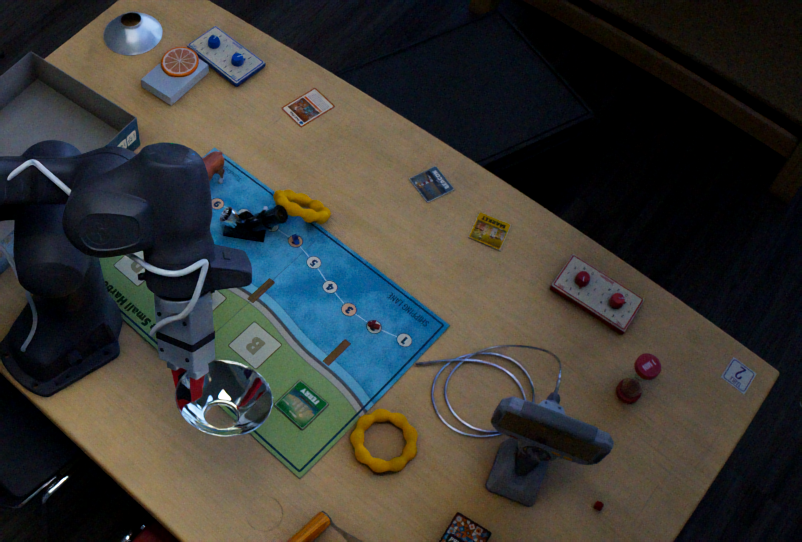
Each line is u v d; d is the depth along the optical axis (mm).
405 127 1853
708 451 1407
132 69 2057
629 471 1423
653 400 1473
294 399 1604
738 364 1468
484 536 1409
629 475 1420
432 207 1749
